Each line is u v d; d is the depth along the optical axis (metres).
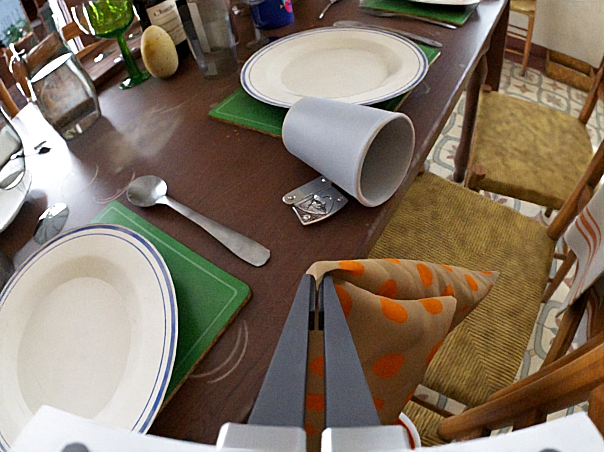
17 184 0.430
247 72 0.456
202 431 0.214
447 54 0.478
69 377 0.236
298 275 0.283
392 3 0.638
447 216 0.689
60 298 0.288
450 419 0.414
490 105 0.899
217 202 0.346
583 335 0.381
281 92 0.416
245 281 0.286
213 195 0.353
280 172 0.359
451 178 1.335
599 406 0.135
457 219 0.680
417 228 0.682
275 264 0.292
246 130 0.414
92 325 0.266
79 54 0.961
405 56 0.437
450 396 0.490
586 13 1.459
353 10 0.641
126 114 0.506
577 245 0.414
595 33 1.509
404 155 0.314
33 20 3.093
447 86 0.420
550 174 0.712
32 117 0.633
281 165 0.365
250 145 0.394
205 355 0.250
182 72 0.562
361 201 0.285
